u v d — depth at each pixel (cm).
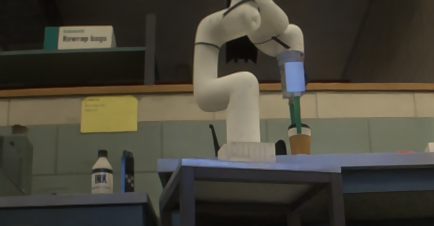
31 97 251.4
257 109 169.6
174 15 599.9
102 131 254.5
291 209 182.7
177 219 181.0
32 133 247.9
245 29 176.1
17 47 536.8
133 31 616.7
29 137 247.3
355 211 246.4
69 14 570.8
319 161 191.2
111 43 291.3
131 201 186.2
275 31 191.3
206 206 173.4
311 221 254.9
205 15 607.3
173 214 181.1
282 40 197.7
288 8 613.7
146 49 286.6
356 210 245.0
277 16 188.8
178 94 265.8
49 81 301.4
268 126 270.9
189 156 260.4
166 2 577.1
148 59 285.7
